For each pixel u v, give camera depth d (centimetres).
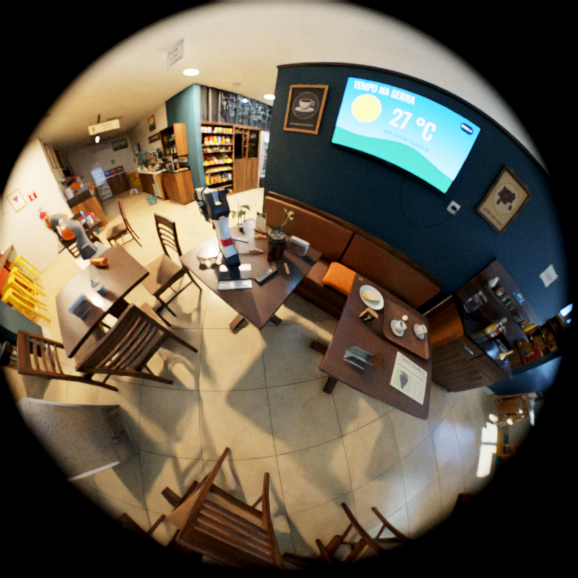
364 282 95.9
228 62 62.5
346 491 46.2
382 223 102.9
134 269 72.6
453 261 76.9
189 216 264.2
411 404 44.6
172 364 101.0
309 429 85.6
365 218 109.5
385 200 89.9
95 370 29.8
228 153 284.7
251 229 117.0
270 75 99.1
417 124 38.6
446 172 45.8
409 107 33.8
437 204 65.4
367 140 64.2
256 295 76.0
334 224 120.9
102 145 208.0
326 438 80.6
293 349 130.8
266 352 125.4
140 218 248.5
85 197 143.2
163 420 69.2
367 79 33.0
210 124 191.8
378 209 97.9
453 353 73.3
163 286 102.9
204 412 83.1
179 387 90.6
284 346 131.5
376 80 32.7
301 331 143.9
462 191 47.3
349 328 70.8
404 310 82.1
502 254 41.1
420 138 43.5
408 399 46.4
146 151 273.4
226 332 131.3
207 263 85.4
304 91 58.8
